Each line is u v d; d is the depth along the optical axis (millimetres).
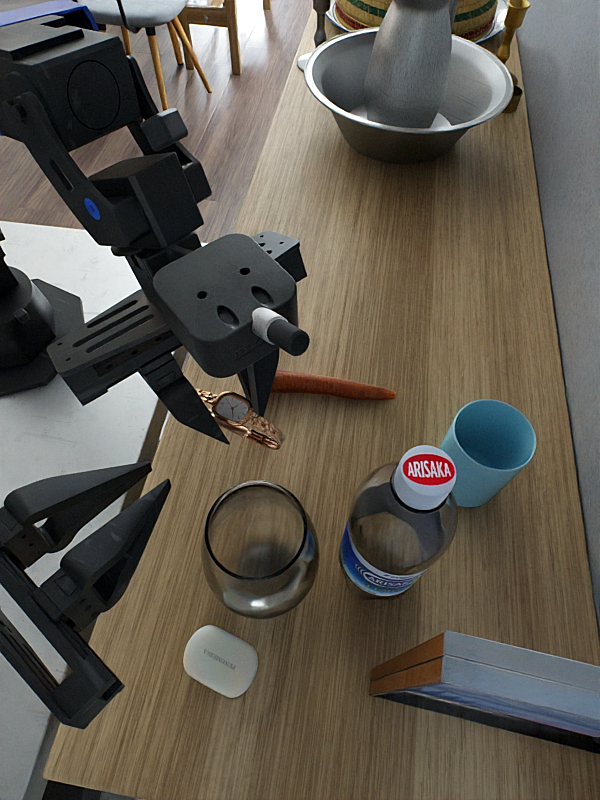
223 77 2493
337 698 410
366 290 650
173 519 486
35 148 220
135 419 658
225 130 2248
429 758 389
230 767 384
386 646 430
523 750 393
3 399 671
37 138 213
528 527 487
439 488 272
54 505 272
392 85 741
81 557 253
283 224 716
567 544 479
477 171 789
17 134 233
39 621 241
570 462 525
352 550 365
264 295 196
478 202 749
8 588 249
